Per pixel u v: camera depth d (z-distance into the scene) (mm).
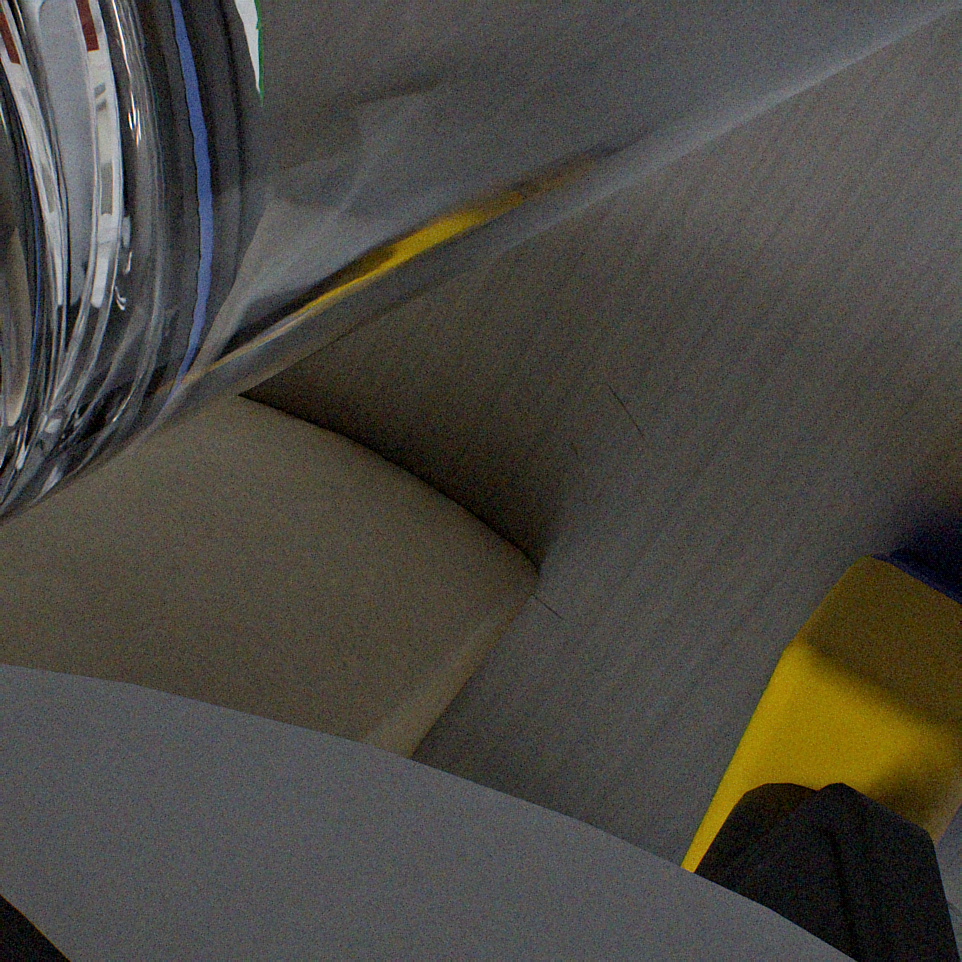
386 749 278
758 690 287
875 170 247
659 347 271
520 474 291
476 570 282
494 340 283
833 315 257
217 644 253
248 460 283
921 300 251
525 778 315
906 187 246
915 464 261
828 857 87
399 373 294
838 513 269
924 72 239
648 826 307
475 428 291
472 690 313
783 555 276
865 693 243
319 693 253
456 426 293
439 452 296
